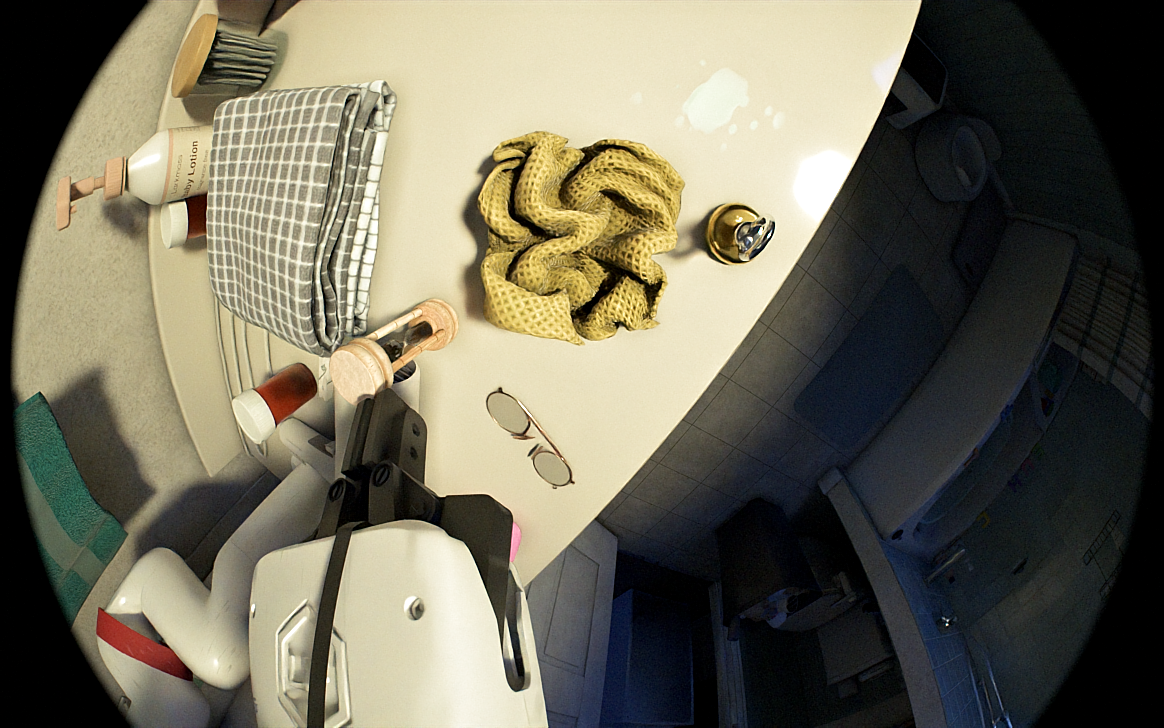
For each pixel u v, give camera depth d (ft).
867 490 3.321
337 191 0.441
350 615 0.171
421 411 0.832
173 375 0.643
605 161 0.449
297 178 0.379
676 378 0.686
